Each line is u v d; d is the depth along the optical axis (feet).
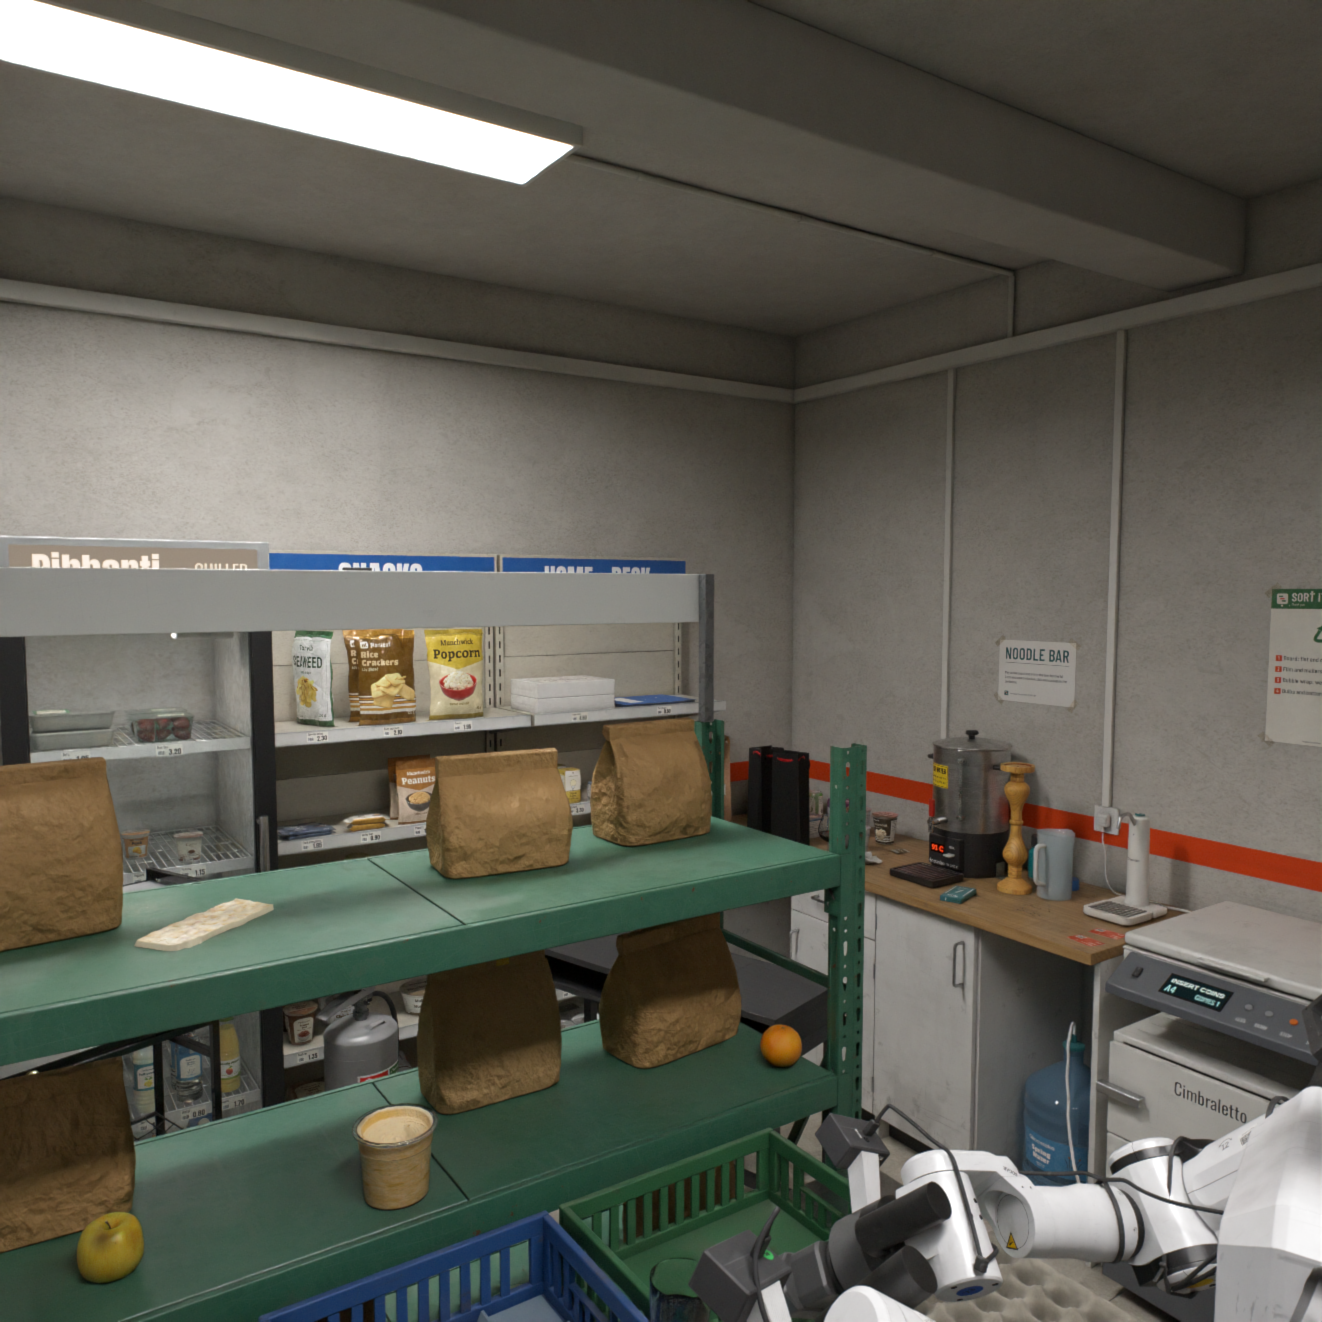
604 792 6.314
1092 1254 3.424
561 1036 6.604
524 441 12.301
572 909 5.000
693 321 13.533
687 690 13.845
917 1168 3.392
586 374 12.570
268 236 10.365
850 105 6.697
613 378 12.808
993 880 11.121
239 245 10.430
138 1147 5.289
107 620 5.105
